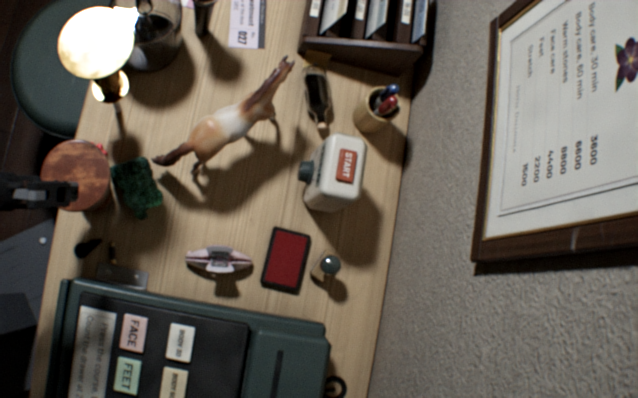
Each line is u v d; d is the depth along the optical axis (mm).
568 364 428
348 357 893
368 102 863
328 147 798
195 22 865
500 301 565
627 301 374
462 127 745
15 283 1507
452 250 707
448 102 808
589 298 422
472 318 617
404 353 788
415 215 859
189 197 878
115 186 817
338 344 893
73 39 602
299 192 912
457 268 682
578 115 463
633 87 389
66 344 720
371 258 921
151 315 725
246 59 924
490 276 597
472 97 727
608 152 413
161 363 716
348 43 877
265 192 902
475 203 668
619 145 400
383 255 925
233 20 927
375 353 906
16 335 1487
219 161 894
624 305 377
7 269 1507
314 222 911
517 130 572
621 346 369
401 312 835
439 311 706
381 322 911
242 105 785
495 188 601
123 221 854
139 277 845
